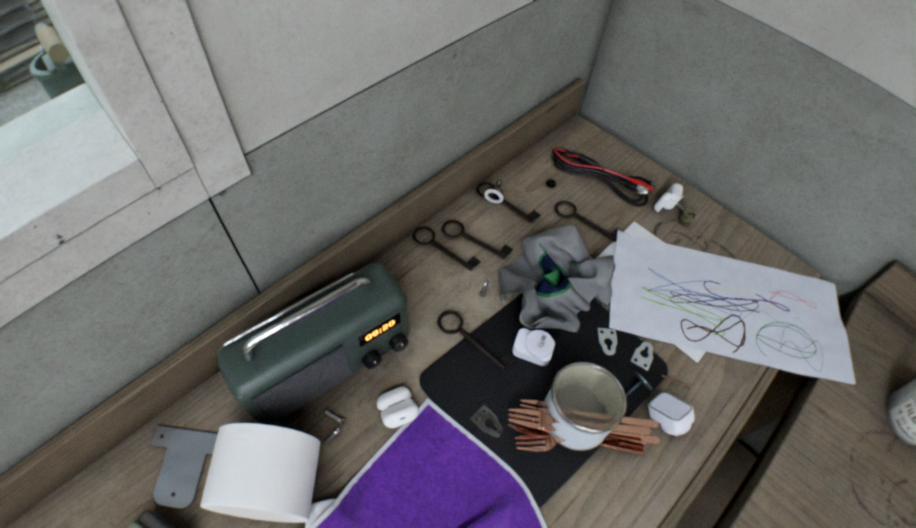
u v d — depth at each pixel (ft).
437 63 2.355
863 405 2.396
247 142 1.860
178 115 1.565
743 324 2.693
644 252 2.982
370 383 2.499
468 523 2.112
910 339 2.616
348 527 2.050
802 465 2.231
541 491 2.190
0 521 1.959
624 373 2.524
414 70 2.272
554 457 2.280
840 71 2.368
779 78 2.643
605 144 3.550
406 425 2.366
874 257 2.723
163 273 1.953
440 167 2.964
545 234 2.786
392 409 2.338
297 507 1.867
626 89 3.492
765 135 2.892
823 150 2.659
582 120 3.702
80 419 2.066
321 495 2.184
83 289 1.717
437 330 2.675
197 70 1.517
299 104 1.925
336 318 2.152
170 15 1.352
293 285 2.522
